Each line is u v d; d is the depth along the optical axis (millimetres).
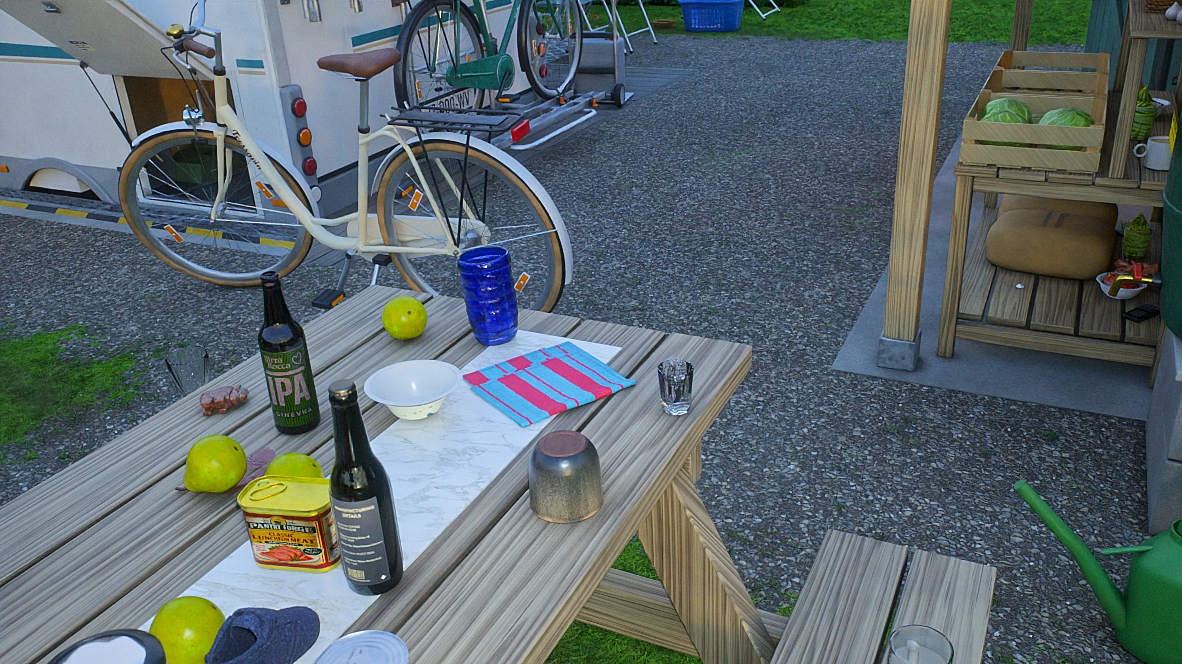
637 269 3740
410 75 4881
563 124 5898
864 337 3114
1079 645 1887
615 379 1384
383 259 3272
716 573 1329
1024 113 2813
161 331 3441
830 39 8027
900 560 1458
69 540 1119
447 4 4509
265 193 3503
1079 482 2363
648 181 4761
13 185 5218
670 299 3470
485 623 951
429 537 1075
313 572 1027
